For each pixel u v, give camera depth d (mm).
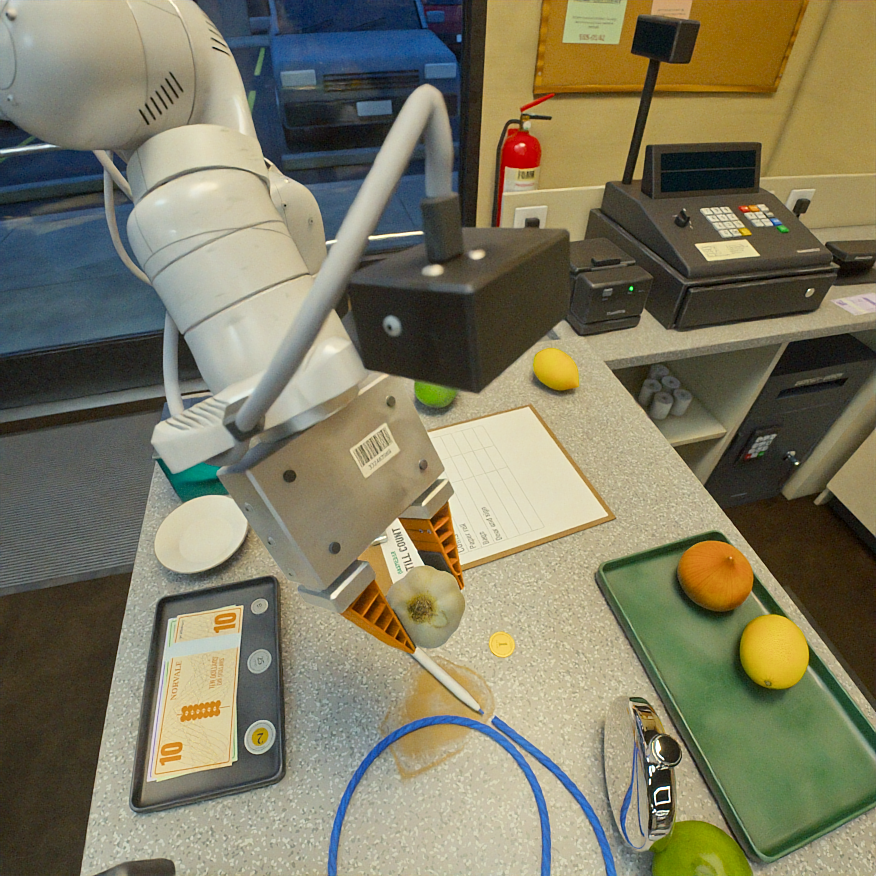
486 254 144
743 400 1203
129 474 1758
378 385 270
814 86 1750
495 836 377
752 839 366
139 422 1957
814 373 1224
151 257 202
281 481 223
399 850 370
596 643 489
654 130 1807
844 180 1328
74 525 1595
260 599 518
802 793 387
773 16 1594
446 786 402
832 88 1686
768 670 421
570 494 622
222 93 215
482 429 706
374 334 148
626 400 758
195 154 199
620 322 989
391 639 268
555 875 358
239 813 386
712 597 479
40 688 1228
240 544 545
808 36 1676
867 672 1255
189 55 199
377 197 112
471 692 456
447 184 132
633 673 468
